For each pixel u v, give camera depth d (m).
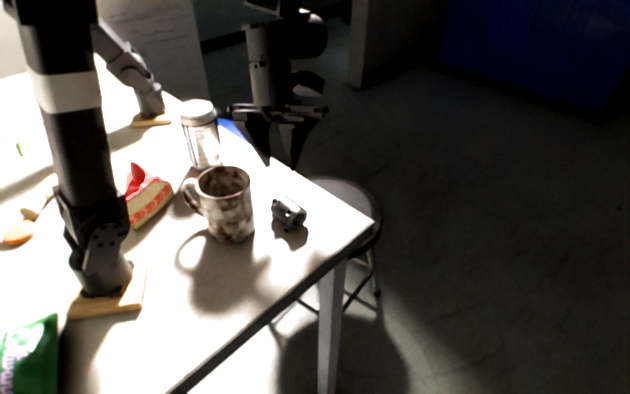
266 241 0.578
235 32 3.313
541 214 1.714
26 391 0.378
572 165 2.013
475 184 1.874
